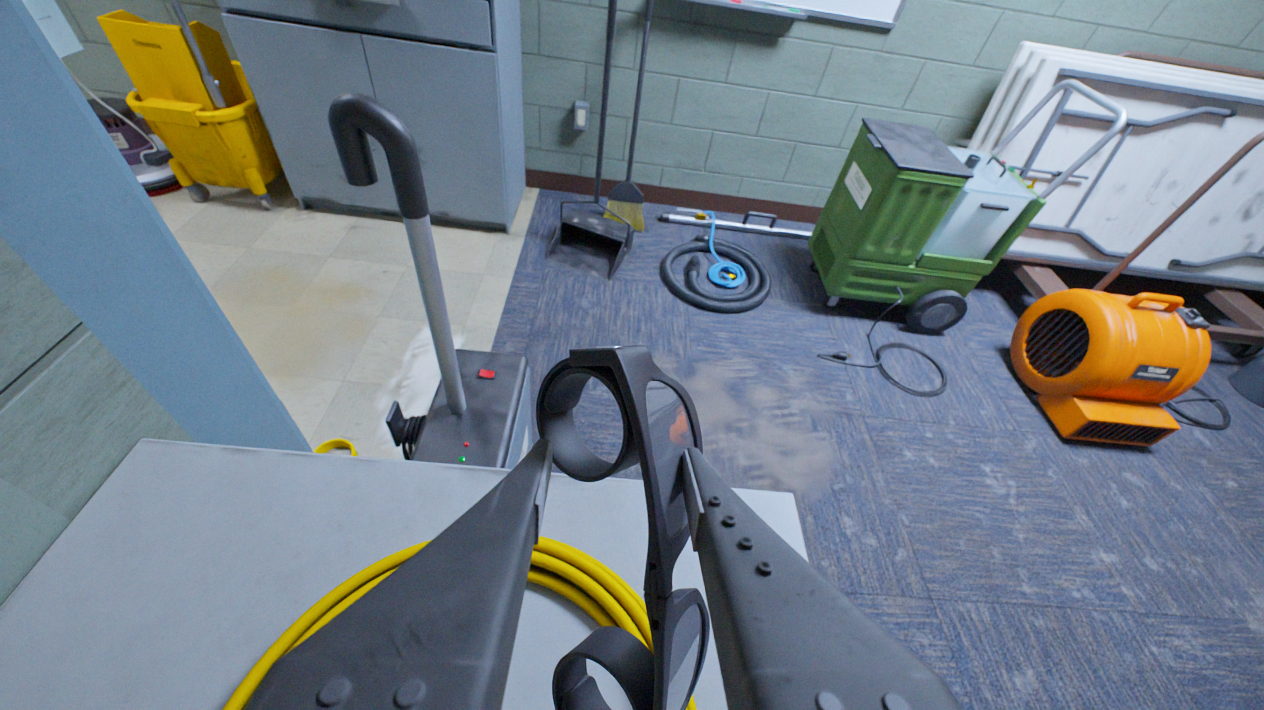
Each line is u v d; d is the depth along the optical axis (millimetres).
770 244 2434
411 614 96
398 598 99
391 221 2168
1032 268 2221
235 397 900
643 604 350
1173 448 1824
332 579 344
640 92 2017
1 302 297
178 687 294
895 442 1676
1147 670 1267
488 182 2006
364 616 95
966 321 2202
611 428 1567
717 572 116
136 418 394
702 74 2114
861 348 1986
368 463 405
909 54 2040
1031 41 1996
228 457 394
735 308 2007
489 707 84
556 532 386
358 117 428
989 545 1454
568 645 334
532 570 356
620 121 2265
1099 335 1656
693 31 1998
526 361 846
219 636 313
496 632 95
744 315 2034
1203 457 1812
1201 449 1839
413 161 463
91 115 608
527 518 126
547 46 2050
